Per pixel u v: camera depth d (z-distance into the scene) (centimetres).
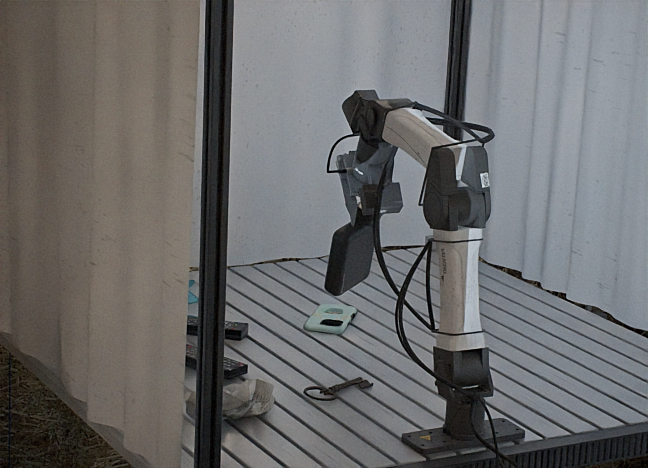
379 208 288.5
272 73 361.0
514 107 366.6
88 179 274.6
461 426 271.4
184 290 239.4
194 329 319.3
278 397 289.9
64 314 287.3
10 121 300.4
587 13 343.0
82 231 277.9
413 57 378.1
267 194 368.1
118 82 257.8
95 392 274.0
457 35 375.4
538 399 294.6
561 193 353.7
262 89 360.5
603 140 341.5
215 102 233.3
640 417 288.5
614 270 342.8
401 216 387.5
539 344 325.3
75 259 280.5
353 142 375.4
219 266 240.3
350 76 371.1
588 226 346.9
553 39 352.2
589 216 346.4
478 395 270.4
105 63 259.8
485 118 379.0
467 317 270.3
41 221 295.8
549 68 354.0
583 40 344.7
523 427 281.4
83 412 292.3
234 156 361.1
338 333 324.5
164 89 242.3
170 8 236.3
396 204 290.2
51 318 297.9
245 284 354.0
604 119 340.5
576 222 349.3
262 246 370.7
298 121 367.5
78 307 281.8
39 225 296.7
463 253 269.0
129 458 275.1
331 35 364.7
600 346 324.5
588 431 281.4
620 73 335.9
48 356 300.6
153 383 256.4
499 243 375.5
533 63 361.4
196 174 359.8
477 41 377.3
